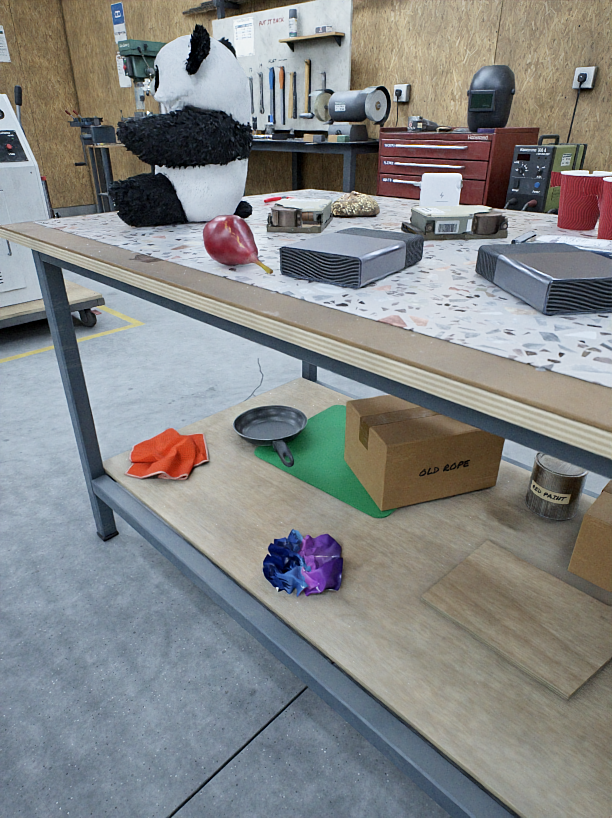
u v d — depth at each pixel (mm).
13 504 1567
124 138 942
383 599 981
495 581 1003
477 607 949
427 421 1206
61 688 1057
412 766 743
